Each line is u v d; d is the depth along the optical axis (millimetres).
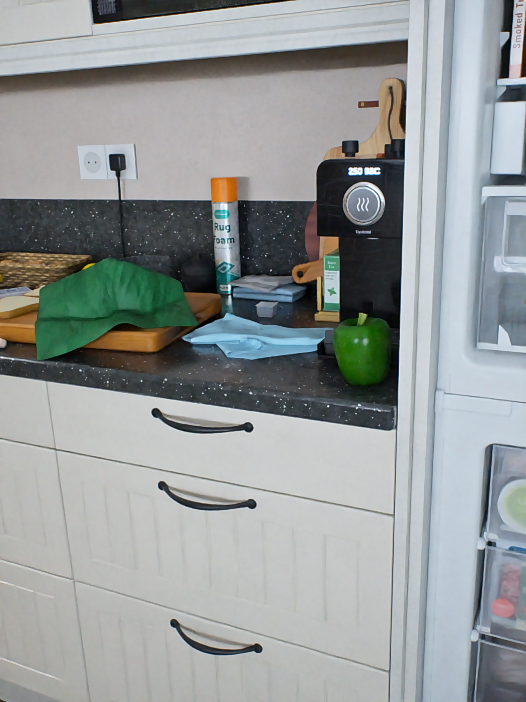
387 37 982
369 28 992
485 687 1140
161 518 1126
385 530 955
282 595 1066
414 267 831
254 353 1100
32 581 1314
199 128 1547
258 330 1215
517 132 911
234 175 1545
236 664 1151
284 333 1175
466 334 914
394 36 978
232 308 1405
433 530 1007
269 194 1523
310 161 1462
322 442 956
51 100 1690
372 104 1365
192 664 1199
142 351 1130
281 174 1498
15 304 1290
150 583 1181
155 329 1136
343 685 1071
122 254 1699
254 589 1086
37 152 1754
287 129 1463
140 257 1696
